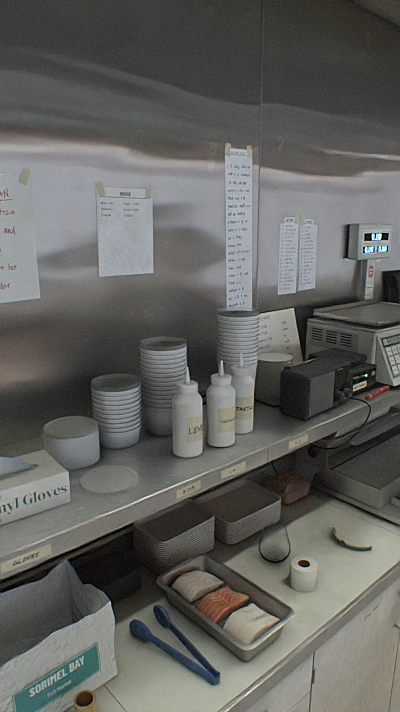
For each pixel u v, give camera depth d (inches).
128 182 52.34
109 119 49.66
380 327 67.25
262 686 42.50
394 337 67.33
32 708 37.24
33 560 33.87
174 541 54.98
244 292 66.43
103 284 52.58
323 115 70.68
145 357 49.37
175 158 55.64
